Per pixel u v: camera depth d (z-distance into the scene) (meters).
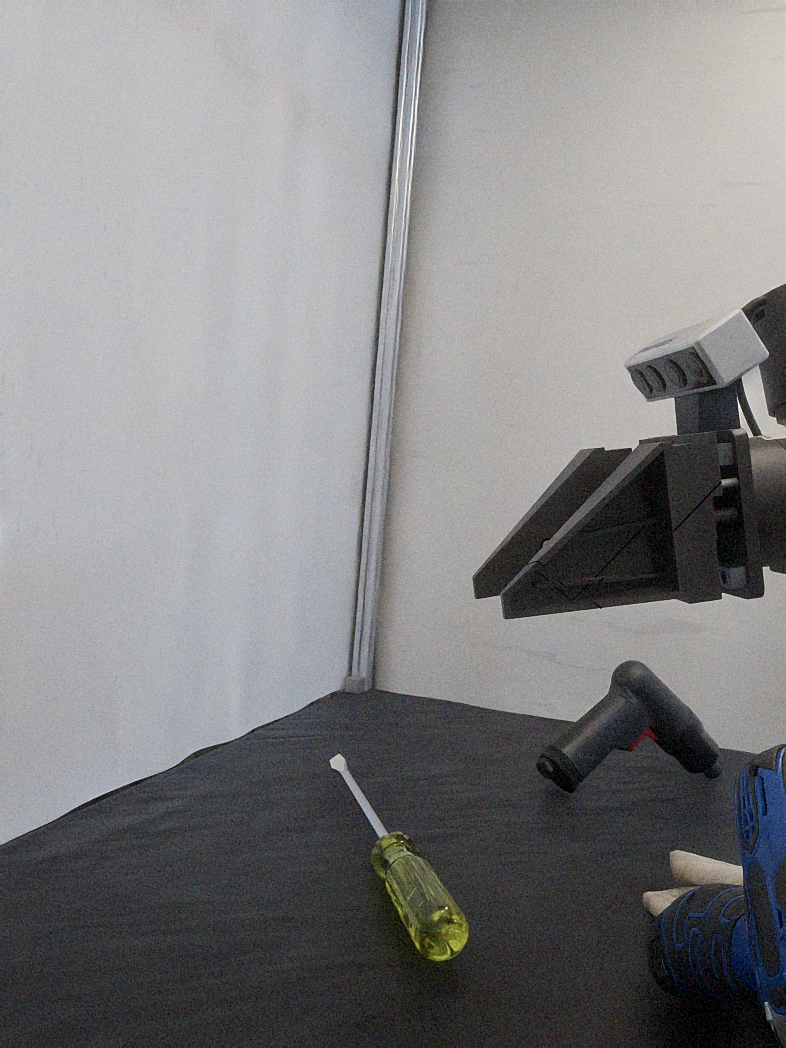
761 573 0.401
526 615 0.406
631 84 1.027
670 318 1.019
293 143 0.899
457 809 0.754
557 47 1.055
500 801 0.781
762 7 0.977
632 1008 0.484
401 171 1.105
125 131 0.673
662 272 1.021
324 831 0.686
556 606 0.403
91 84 0.632
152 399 0.731
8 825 0.623
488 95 1.086
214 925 0.535
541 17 1.063
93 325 0.657
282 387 0.925
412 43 1.093
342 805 0.742
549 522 0.475
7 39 0.563
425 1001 0.475
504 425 1.086
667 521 0.396
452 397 1.108
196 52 0.738
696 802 0.819
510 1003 0.479
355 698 1.092
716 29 0.996
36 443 0.614
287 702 0.992
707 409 0.435
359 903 0.576
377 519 1.119
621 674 0.839
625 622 1.043
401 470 1.132
